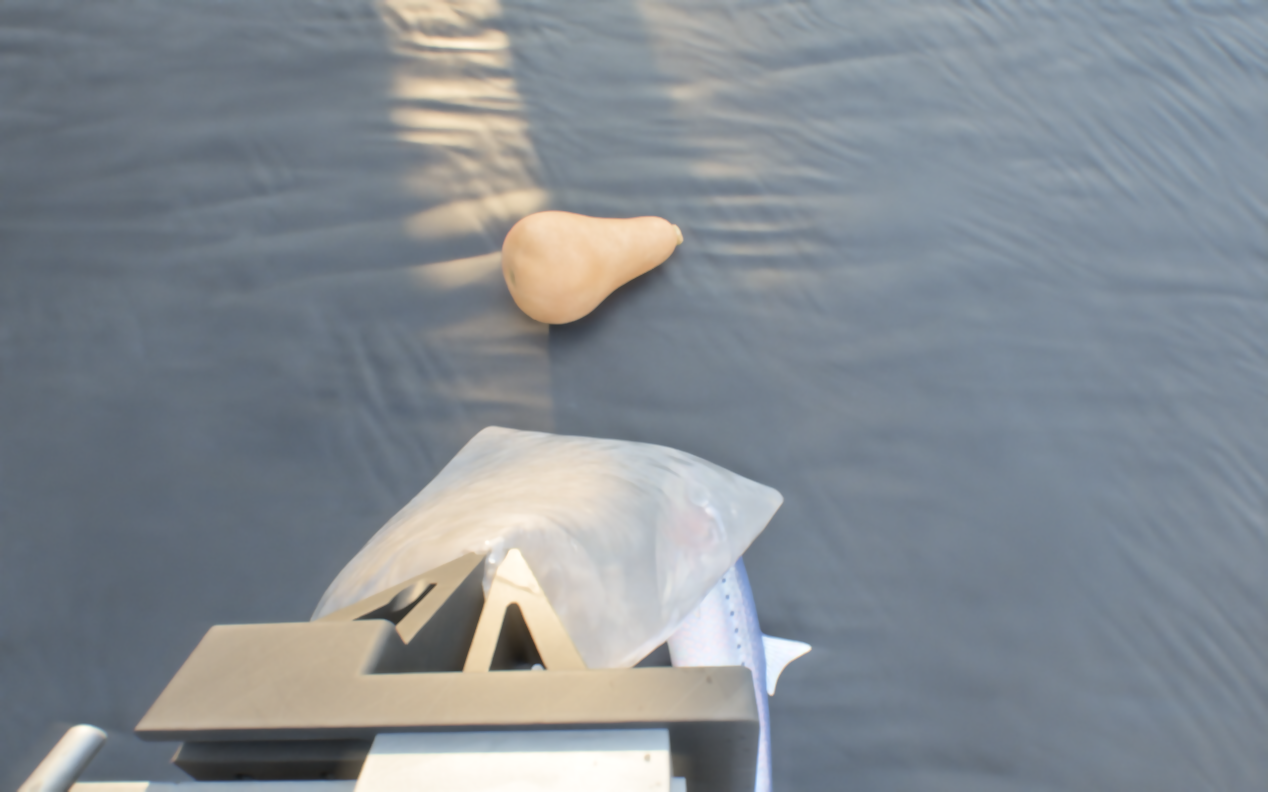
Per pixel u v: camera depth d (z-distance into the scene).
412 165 0.380
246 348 0.335
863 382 0.344
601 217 0.373
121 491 0.307
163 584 0.293
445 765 0.068
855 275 0.367
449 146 0.386
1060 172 0.400
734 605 0.272
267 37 0.410
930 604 0.305
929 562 0.312
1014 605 0.307
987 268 0.373
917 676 0.294
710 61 0.420
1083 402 0.346
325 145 0.382
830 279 0.366
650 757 0.066
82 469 0.309
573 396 0.334
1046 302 0.367
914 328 0.357
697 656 0.264
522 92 0.403
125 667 0.280
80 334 0.334
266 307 0.344
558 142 0.391
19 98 0.384
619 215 0.374
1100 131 0.414
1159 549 0.320
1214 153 0.412
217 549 0.299
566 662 0.101
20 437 0.314
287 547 0.301
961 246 0.378
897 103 0.414
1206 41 0.447
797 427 0.333
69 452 0.312
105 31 0.406
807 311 0.358
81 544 0.297
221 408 0.323
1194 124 0.419
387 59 0.408
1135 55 0.439
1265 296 0.375
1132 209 0.393
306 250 0.357
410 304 0.348
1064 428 0.340
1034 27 0.444
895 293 0.364
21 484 0.306
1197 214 0.394
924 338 0.355
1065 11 0.451
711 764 0.074
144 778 0.266
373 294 0.349
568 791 0.064
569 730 0.069
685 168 0.388
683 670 0.072
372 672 0.078
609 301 0.354
